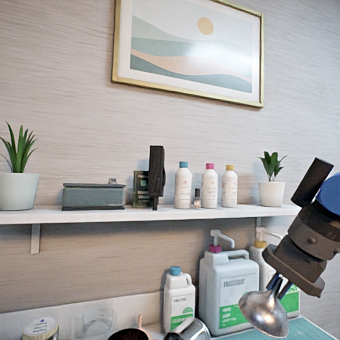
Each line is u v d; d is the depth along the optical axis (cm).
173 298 73.8
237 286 76.9
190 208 75.2
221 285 74.7
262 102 100.1
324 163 39.6
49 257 71.2
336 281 116.5
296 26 112.2
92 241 75.8
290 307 84.9
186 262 87.5
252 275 79.2
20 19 70.4
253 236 98.9
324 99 117.5
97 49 78.3
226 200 80.6
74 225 74.1
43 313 69.1
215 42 93.8
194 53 90.2
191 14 90.3
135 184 72.3
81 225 74.8
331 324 114.3
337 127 120.4
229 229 94.7
